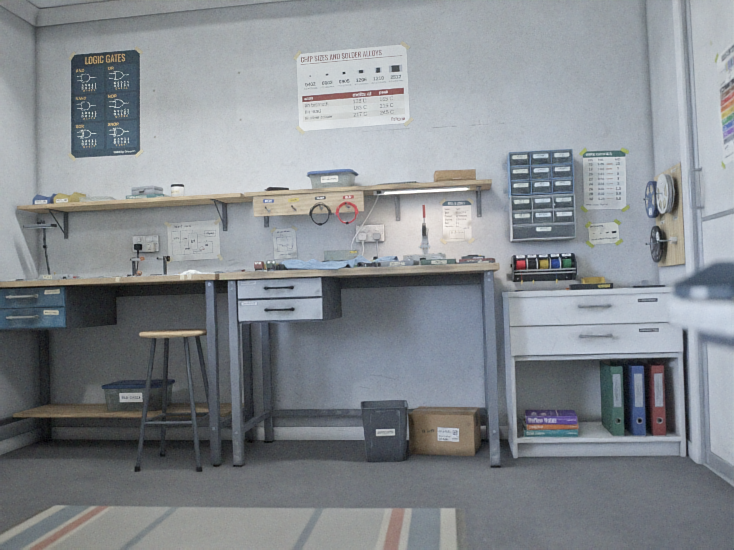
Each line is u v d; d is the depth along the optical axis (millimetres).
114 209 3844
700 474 2726
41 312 3261
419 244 3610
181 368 3780
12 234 3684
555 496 2522
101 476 3016
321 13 3703
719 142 2628
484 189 3554
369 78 3660
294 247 3698
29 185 3847
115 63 3863
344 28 3684
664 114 3240
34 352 3840
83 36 3894
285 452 3388
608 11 3495
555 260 3427
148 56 3837
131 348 3822
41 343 3812
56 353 3885
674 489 2543
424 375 3596
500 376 3542
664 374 3248
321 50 3700
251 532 2235
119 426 3825
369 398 3633
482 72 3579
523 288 3533
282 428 3687
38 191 3916
